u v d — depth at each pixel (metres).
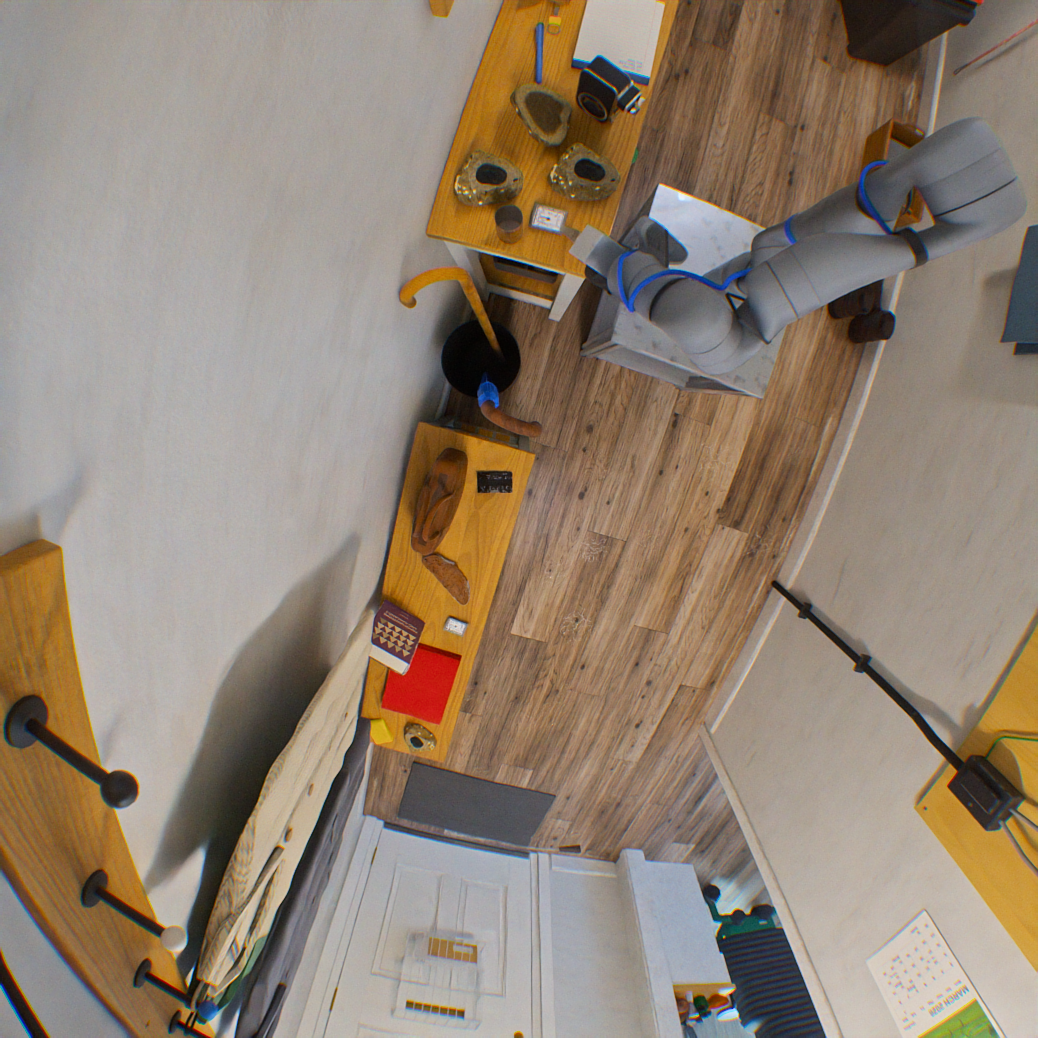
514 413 1.650
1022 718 0.690
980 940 0.575
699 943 1.920
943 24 0.800
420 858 2.168
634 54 0.640
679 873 2.357
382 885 1.957
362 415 0.786
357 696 0.858
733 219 0.896
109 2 0.112
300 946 0.804
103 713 0.284
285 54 0.246
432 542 1.128
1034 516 0.785
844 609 1.409
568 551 1.808
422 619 1.377
